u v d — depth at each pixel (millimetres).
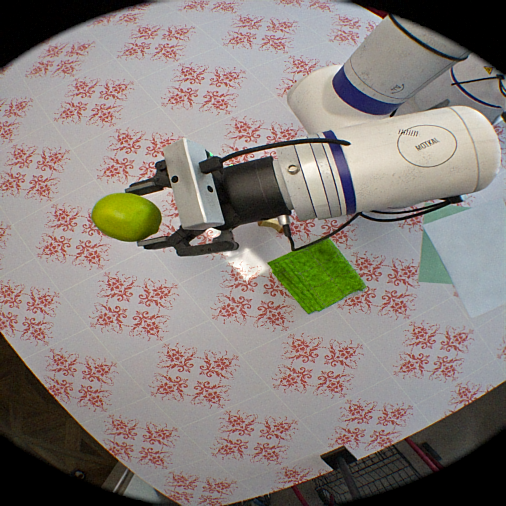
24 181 596
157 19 616
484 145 195
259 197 255
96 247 590
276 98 604
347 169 221
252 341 581
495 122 554
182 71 608
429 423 572
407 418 573
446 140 200
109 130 601
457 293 585
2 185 596
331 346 580
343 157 220
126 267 588
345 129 233
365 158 216
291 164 228
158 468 567
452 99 511
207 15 616
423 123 208
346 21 616
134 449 569
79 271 587
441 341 580
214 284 586
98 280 586
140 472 566
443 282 586
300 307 584
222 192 269
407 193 230
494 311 583
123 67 609
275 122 601
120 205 286
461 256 587
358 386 576
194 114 602
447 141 200
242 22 615
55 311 584
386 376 577
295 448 570
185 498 562
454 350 579
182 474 566
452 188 225
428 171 212
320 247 569
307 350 580
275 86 606
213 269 587
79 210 593
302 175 232
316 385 577
